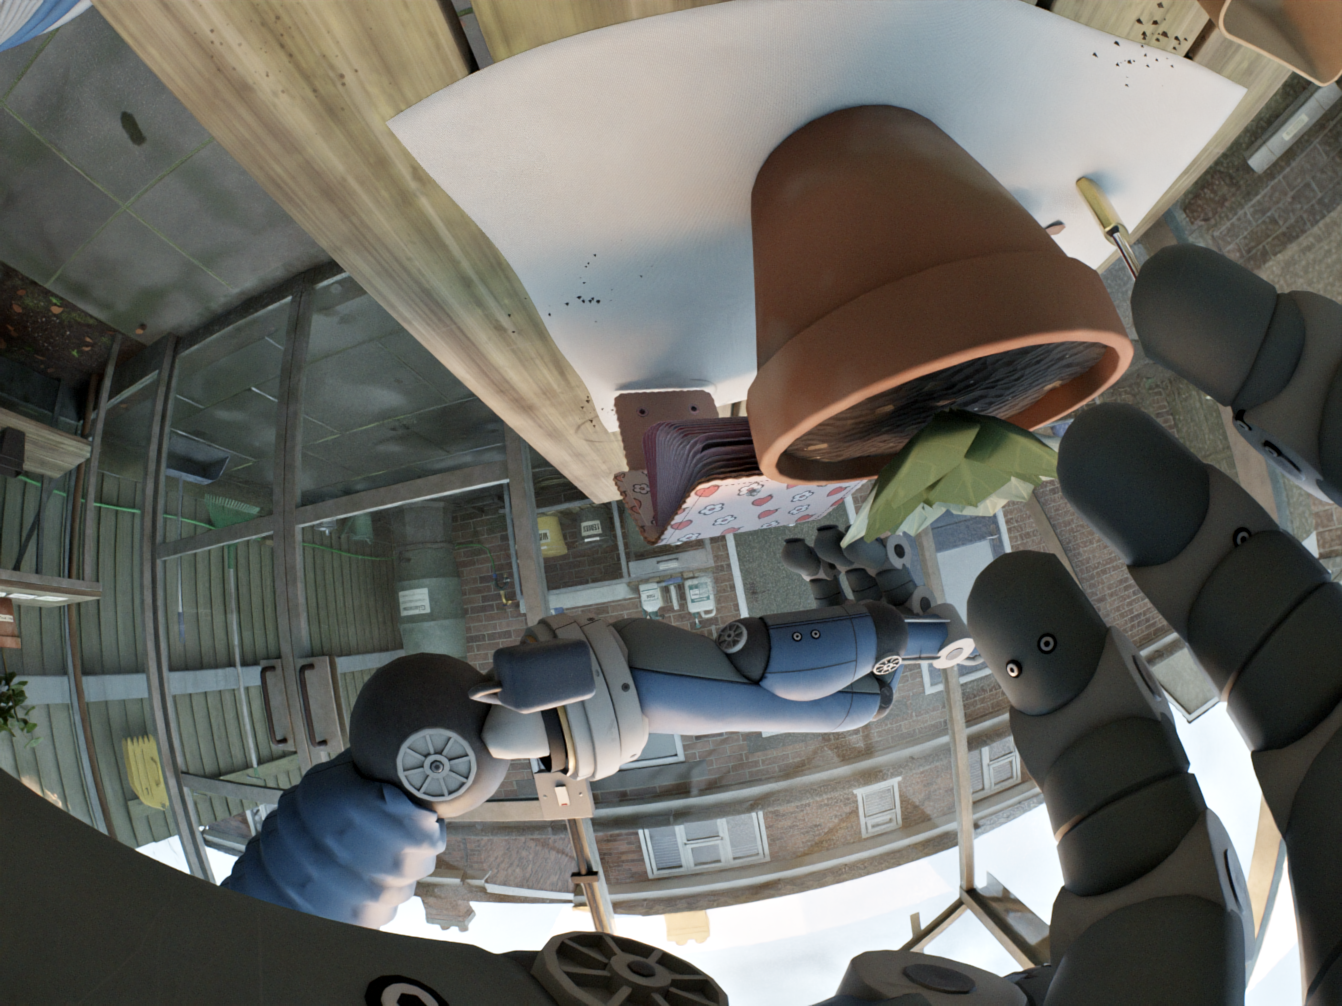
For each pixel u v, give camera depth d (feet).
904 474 0.442
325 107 0.372
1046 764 0.210
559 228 0.674
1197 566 0.175
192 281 3.045
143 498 3.086
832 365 0.429
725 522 0.900
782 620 0.838
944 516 12.130
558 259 0.743
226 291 3.355
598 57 0.413
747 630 0.823
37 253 1.740
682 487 0.842
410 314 0.785
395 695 0.627
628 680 0.747
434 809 0.602
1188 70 0.319
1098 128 0.491
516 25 0.355
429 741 0.597
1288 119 1.286
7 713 1.652
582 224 0.676
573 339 0.987
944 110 0.507
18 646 1.980
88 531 2.652
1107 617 11.075
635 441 1.227
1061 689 0.214
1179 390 11.830
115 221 2.057
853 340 0.411
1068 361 0.492
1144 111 0.429
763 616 0.864
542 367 1.083
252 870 0.472
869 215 0.438
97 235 2.046
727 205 0.683
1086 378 0.527
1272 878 0.372
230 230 2.772
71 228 1.817
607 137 0.528
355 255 0.610
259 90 0.314
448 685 0.668
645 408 1.273
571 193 0.611
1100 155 0.548
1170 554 0.191
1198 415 11.132
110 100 1.253
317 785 0.572
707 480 0.726
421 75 0.380
